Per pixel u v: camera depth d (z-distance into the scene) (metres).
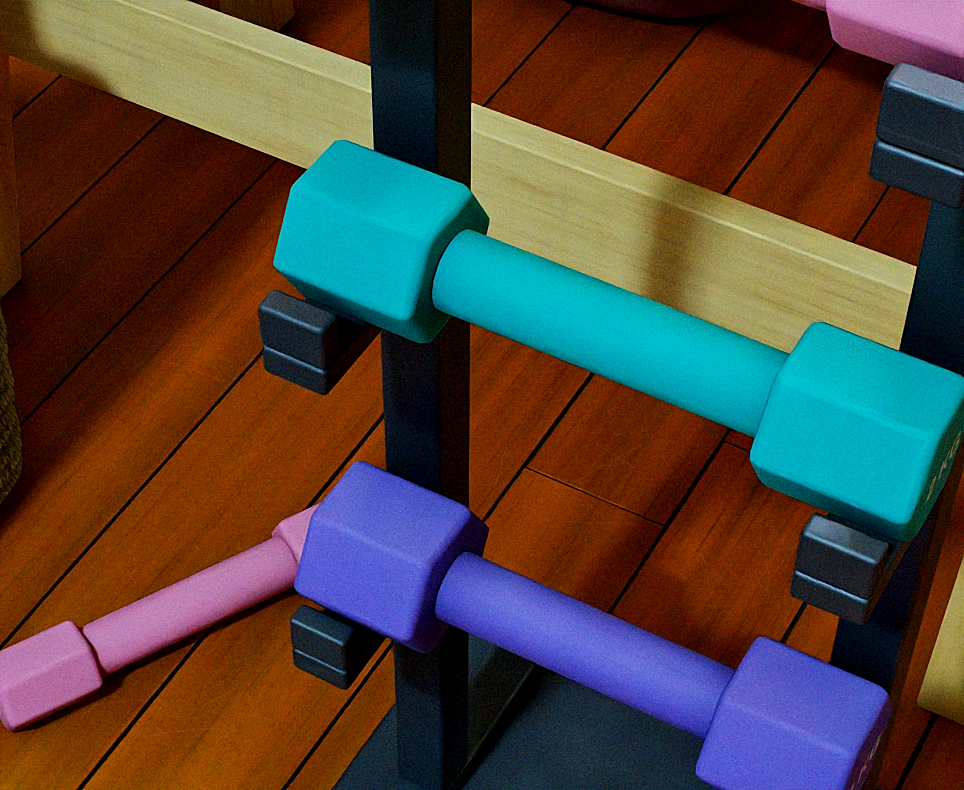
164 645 1.017
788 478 0.594
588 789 0.960
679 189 0.916
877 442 0.580
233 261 1.222
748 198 1.265
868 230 1.247
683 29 1.377
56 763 0.988
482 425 1.138
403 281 0.630
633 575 1.072
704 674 0.722
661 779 0.964
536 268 0.630
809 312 0.912
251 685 1.021
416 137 0.662
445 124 0.661
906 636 0.706
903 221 1.253
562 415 1.149
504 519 1.094
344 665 0.765
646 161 1.286
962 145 0.470
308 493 1.104
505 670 0.990
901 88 0.468
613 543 1.084
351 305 0.647
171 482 1.108
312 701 1.015
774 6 1.396
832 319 0.908
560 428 1.138
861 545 0.584
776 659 0.710
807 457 0.589
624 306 0.620
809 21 1.385
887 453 0.579
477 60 1.352
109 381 1.156
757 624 1.050
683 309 0.951
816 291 0.902
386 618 0.746
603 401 1.151
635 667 0.726
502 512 1.097
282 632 1.043
